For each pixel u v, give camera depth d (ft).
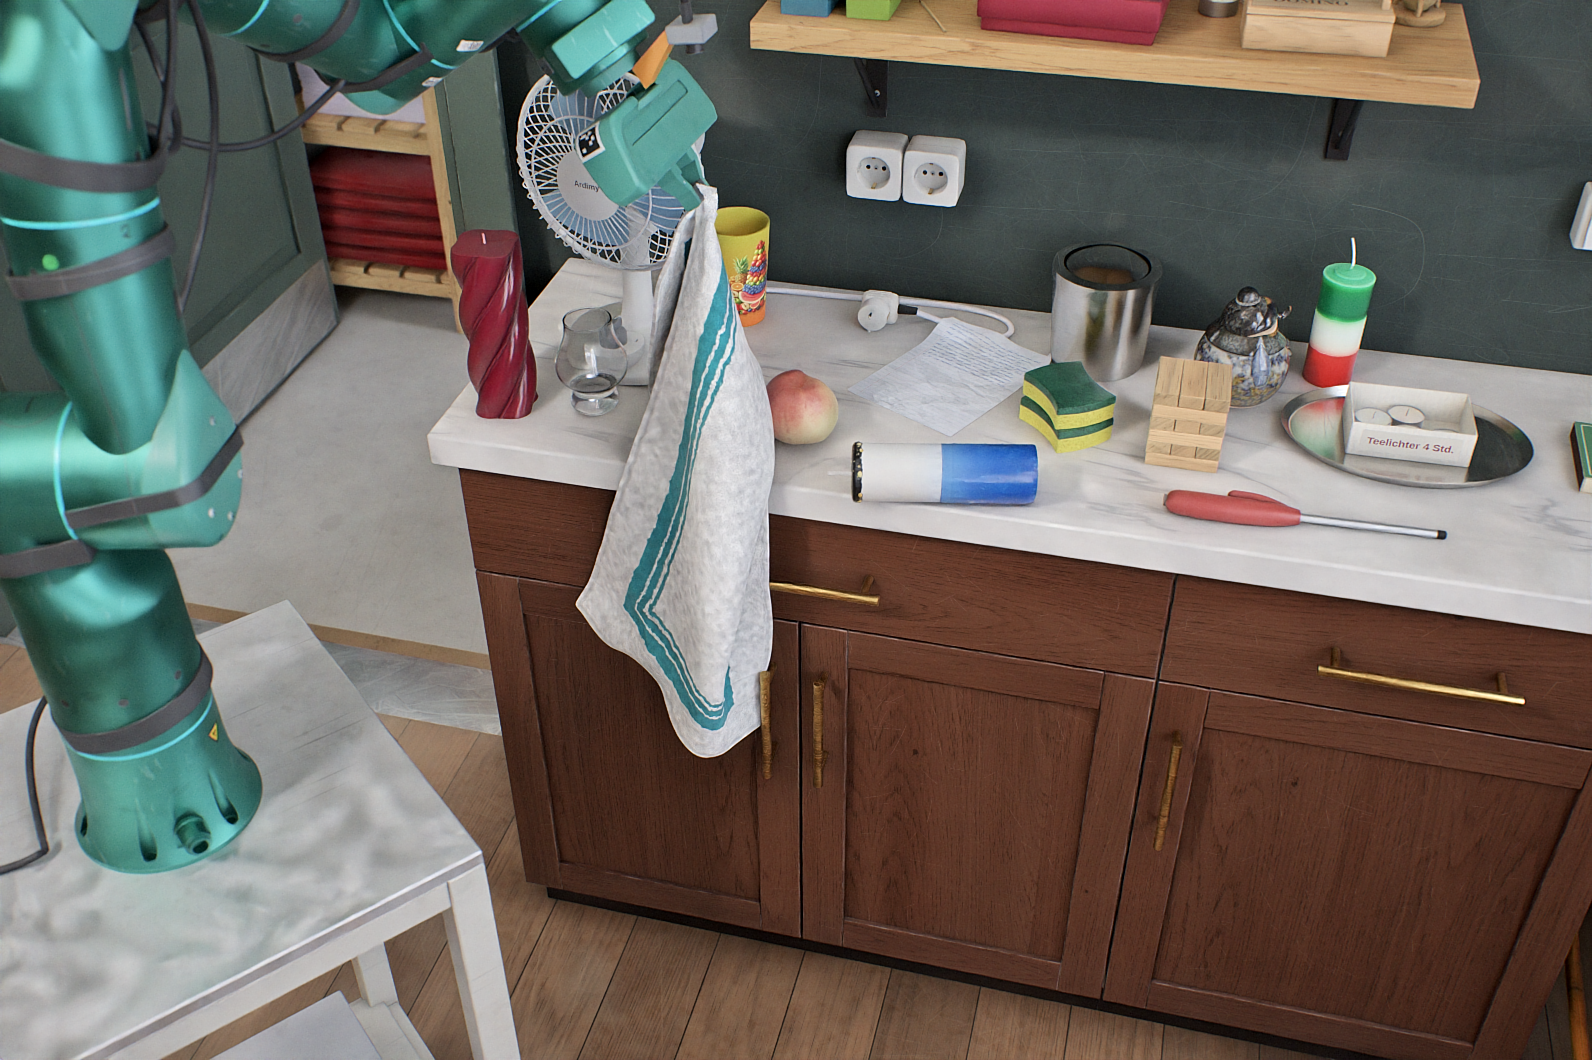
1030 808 6.167
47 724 4.924
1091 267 5.778
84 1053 3.968
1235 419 5.742
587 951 7.337
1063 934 6.548
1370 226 5.851
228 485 3.971
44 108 3.352
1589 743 5.286
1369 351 6.120
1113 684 5.662
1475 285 5.881
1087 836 6.145
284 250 11.193
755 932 7.344
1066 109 5.884
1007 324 6.286
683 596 5.618
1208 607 5.357
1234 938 6.303
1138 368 6.002
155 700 4.193
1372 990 6.277
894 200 6.121
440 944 7.377
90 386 3.643
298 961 4.269
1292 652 5.378
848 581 5.694
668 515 5.579
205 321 10.390
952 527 5.352
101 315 3.573
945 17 5.258
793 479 5.464
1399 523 5.228
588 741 6.596
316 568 9.670
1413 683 5.166
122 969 4.173
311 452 10.691
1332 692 5.434
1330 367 5.849
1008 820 6.237
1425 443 5.435
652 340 5.334
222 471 3.888
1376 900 5.985
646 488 5.569
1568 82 5.384
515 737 6.664
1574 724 5.257
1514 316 5.913
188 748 4.346
